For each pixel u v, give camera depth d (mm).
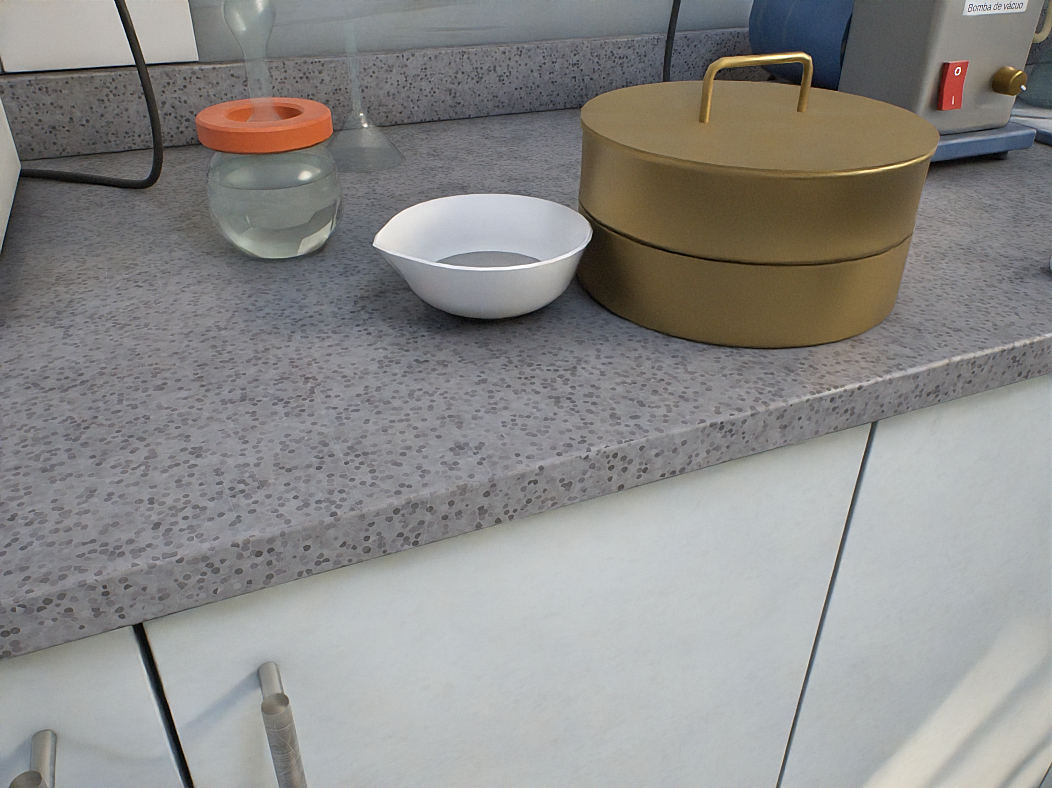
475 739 490
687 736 583
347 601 400
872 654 633
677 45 950
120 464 376
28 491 359
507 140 826
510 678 476
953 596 641
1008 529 624
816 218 433
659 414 415
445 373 446
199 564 333
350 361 456
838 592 572
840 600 578
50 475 368
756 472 475
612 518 446
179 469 373
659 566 481
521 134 845
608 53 921
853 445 499
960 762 809
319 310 507
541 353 465
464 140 825
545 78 906
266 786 439
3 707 352
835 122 495
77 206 655
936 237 619
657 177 446
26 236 602
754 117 501
